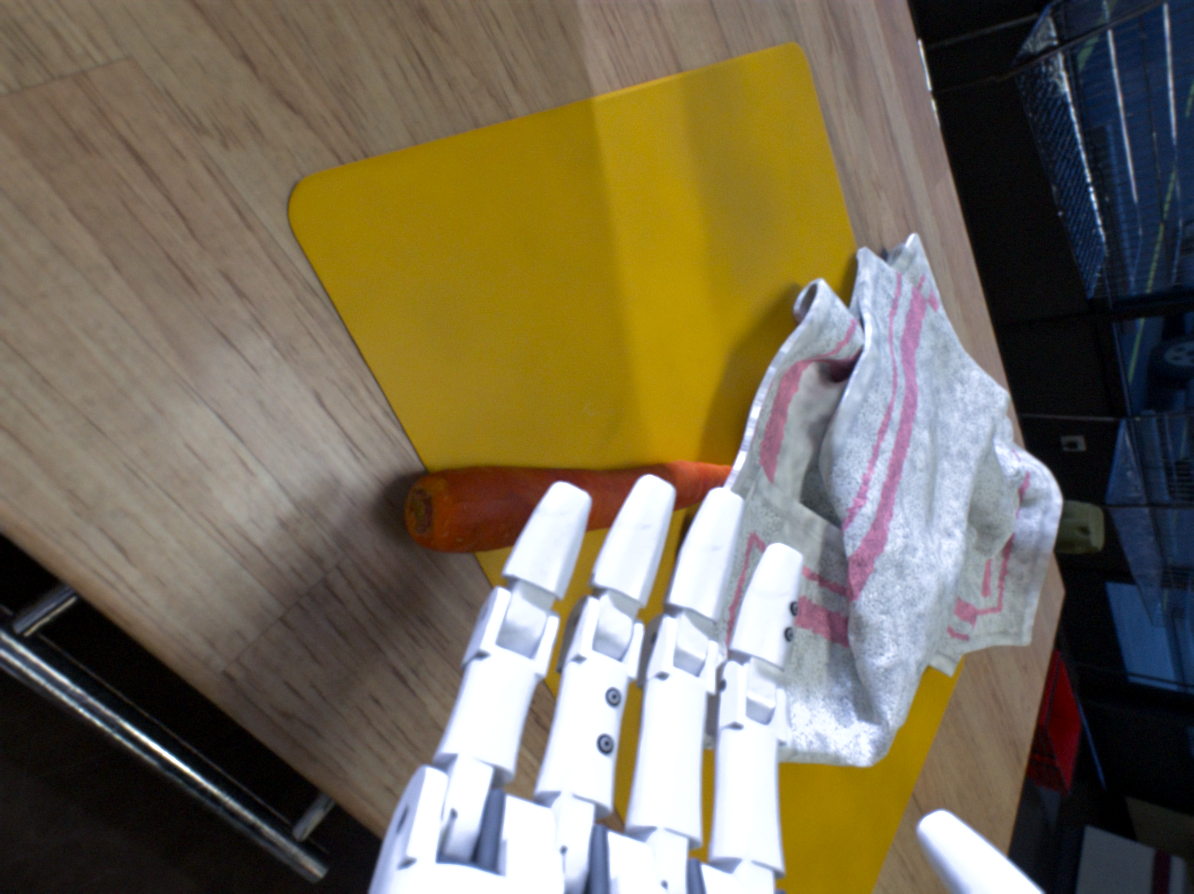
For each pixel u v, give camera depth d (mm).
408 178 199
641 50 276
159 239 156
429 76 207
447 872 88
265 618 170
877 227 430
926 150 492
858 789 388
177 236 159
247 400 168
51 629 740
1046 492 527
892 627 334
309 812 256
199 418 161
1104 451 2909
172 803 814
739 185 321
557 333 238
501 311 221
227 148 167
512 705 115
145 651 798
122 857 779
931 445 385
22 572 725
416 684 198
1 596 713
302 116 180
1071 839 3643
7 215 138
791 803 338
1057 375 2807
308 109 181
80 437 145
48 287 142
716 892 112
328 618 181
